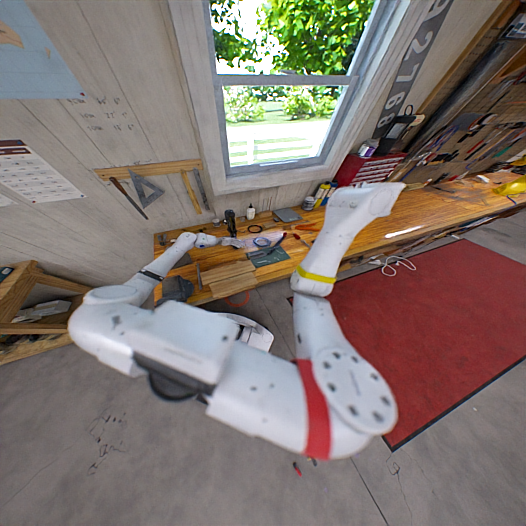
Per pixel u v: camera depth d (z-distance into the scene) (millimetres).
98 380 1127
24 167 580
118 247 1094
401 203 1331
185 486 811
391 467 843
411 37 600
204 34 452
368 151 908
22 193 647
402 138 965
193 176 819
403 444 897
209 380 153
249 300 1556
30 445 917
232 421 172
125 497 791
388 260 1906
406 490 793
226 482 818
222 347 164
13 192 636
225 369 195
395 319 1396
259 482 816
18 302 837
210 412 179
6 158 545
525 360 1171
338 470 839
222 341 170
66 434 945
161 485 814
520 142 1585
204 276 780
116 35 414
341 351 226
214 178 852
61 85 453
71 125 528
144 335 164
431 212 1221
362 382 193
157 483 819
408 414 979
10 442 926
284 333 1332
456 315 1413
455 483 805
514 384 1075
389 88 750
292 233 1059
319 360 214
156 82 506
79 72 445
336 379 194
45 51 402
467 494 782
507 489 790
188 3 402
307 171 1031
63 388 1098
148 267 558
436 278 1702
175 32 431
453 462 851
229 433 938
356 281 1691
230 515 753
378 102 792
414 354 1205
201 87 540
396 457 866
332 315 323
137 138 612
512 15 636
